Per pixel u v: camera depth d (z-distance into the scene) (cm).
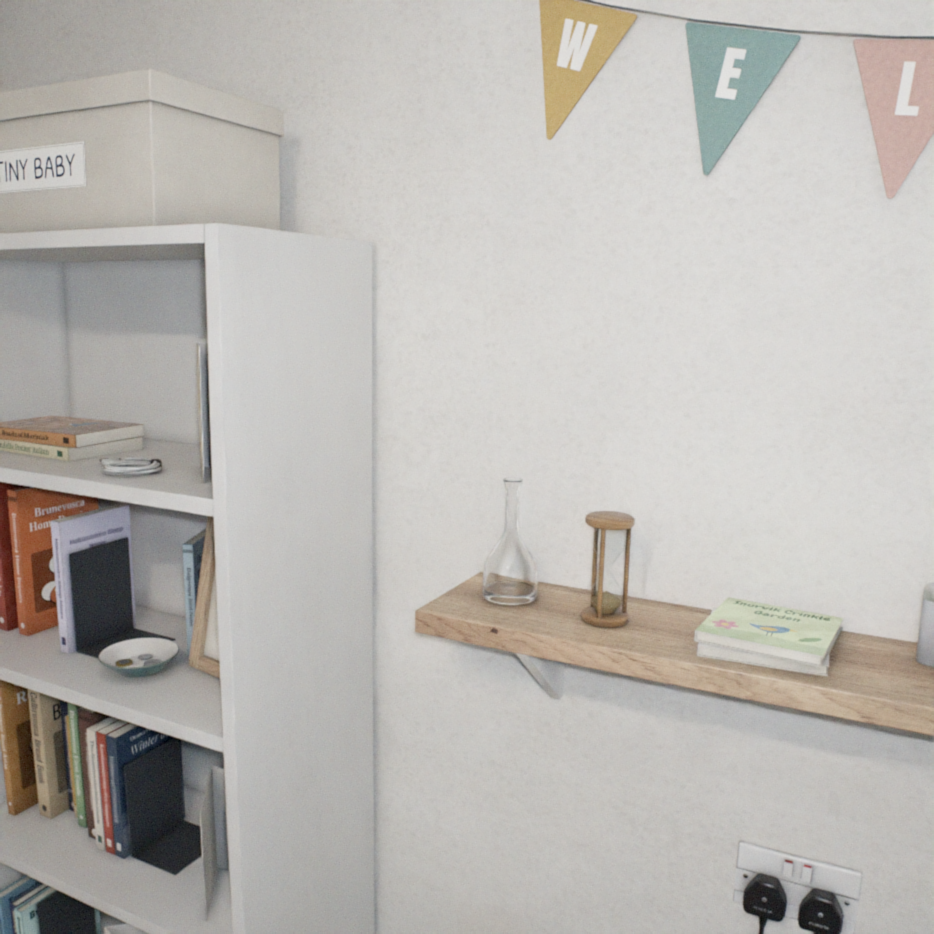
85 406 146.3
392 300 120.2
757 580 103.7
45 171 104.2
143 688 116.3
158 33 131.4
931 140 88.5
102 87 97.8
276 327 101.7
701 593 107.0
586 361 109.1
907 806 99.7
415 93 113.8
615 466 109.5
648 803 114.5
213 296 93.3
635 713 113.4
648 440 107.1
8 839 132.5
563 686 117.3
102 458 122.3
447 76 111.4
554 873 122.7
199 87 101.5
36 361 141.1
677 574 108.0
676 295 102.8
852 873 102.9
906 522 95.3
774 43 92.8
